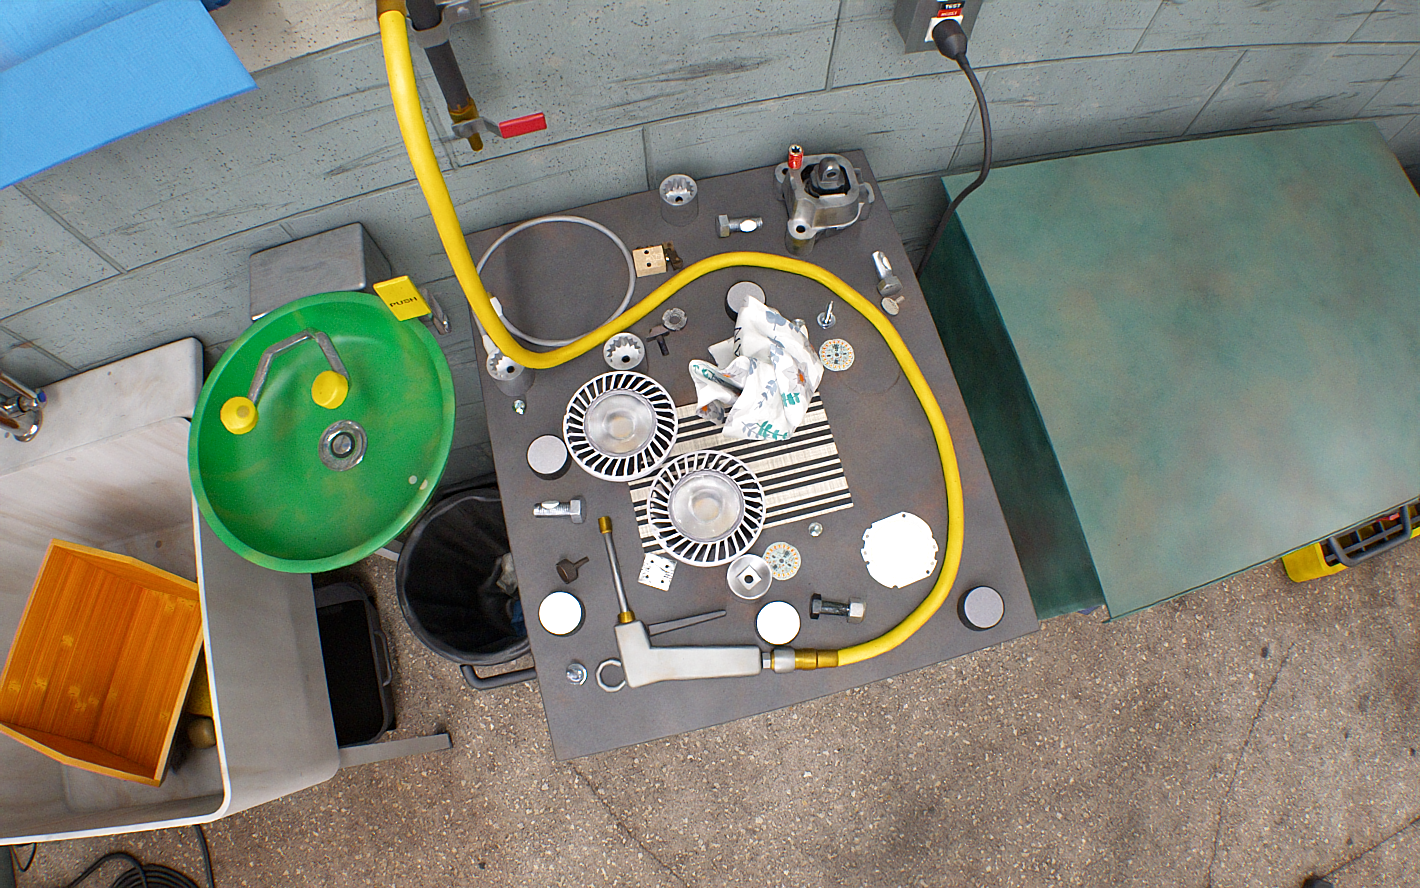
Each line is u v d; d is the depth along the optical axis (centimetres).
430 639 125.3
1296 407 82.4
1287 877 144.8
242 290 87.6
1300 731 154.7
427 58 64.3
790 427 80.0
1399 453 80.6
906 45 70.8
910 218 113.3
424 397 83.0
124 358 92.1
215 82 44.4
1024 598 77.5
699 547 73.2
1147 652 161.6
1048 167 92.0
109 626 103.9
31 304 75.5
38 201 62.5
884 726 158.6
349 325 83.0
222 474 77.6
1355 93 100.2
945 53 68.5
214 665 80.3
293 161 70.9
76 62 38.5
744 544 74.3
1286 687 157.9
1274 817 149.2
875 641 75.1
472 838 152.3
